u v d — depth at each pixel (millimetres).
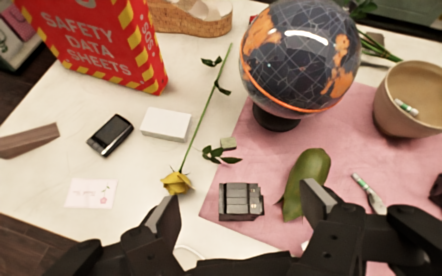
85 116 546
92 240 100
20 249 1221
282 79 349
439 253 70
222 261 80
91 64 549
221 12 621
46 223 445
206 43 654
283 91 360
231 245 436
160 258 74
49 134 517
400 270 89
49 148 510
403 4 1784
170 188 435
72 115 547
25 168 490
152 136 525
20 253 1213
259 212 387
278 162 508
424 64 503
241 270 73
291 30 331
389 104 463
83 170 491
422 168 510
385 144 532
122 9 379
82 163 498
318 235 75
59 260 89
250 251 433
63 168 492
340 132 543
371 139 537
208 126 542
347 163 511
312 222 126
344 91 377
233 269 74
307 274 57
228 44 654
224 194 401
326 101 372
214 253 430
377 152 523
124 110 556
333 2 352
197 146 520
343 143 531
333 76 343
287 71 342
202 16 612
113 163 499
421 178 500
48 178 482
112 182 481
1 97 1615
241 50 399
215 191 478
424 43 673
